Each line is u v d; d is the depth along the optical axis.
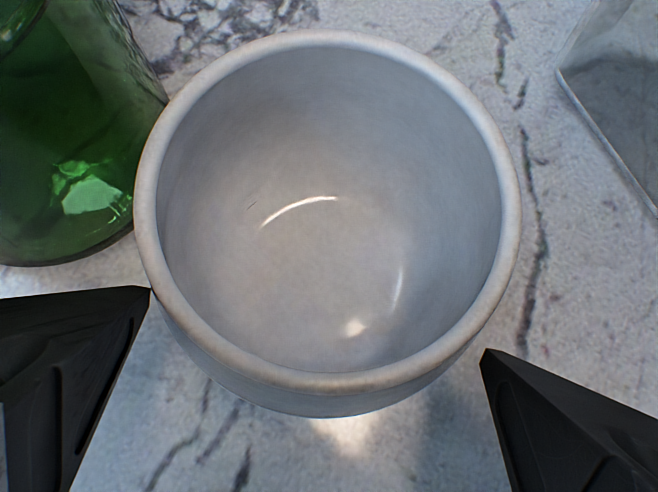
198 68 0.202
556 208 0.196
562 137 0.204
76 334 0.084
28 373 0.068
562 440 0.093
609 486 0.081
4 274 0.176
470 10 0.217
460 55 0.211
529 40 0.215
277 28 0.209
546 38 0.216
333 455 0.167
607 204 0.197
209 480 0.163
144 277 0.179
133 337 0.114
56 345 0.078
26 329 0.082
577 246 0.192
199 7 0.209
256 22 0.209
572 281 0.188
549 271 0.189
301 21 0.211
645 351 0.183
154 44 0.204
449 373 0.177
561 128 0.205
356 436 0.169
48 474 0.079
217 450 0.166
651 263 0.192
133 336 0.113
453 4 0.218
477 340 0.180
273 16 0.211
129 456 0.163
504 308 0.184
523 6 0.220
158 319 0.175
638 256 0.192
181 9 0.209
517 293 0.186
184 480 0.163
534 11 0.219
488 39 0.214
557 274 0.189
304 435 0.168
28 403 0.064
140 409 0.167
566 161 0.201
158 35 0.205
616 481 0.080
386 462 0.168
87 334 0.085
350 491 0.165
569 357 0.181
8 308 0.090
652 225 0.196
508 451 0.111
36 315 0.089
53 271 0.177
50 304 0.096
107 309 0.100
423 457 0.169
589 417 0.095
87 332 0.086
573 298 0.187
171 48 0.204
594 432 0.088
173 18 0.207
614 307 0.187
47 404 0.073
